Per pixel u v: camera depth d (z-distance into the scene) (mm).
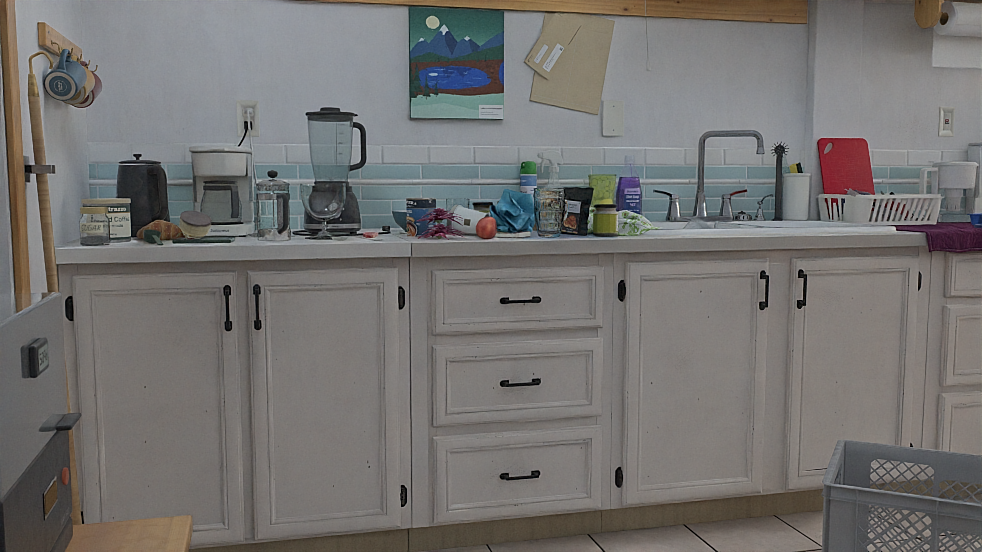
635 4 3183
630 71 3225
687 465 2759
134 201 2638
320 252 2392
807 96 3399
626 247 2603
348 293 2452
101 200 2393
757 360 2773
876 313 2870
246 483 2449
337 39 2965
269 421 2428
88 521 2339
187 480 2398
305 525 2480
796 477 2849
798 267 2775
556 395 2631
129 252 2276
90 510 2338
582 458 2671
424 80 3028
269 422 2429
